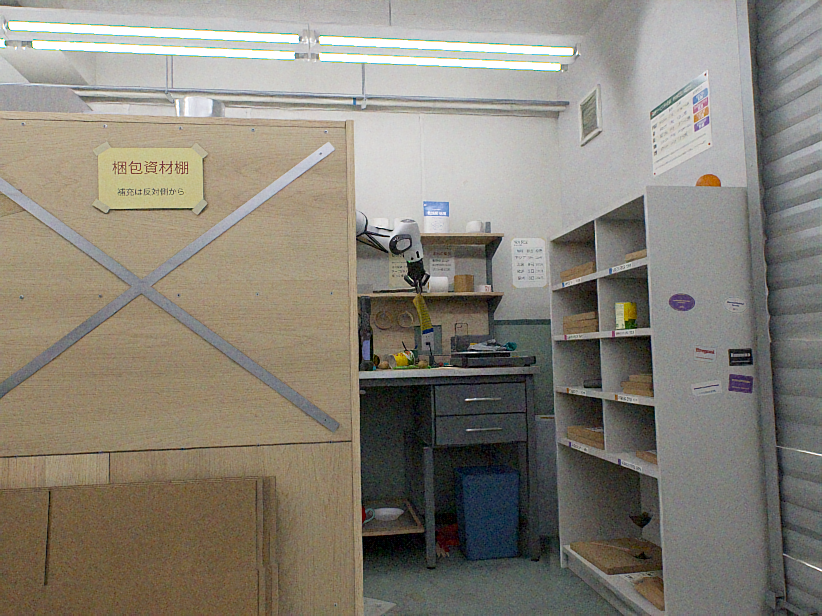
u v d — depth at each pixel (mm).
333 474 1338
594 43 3321
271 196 1359
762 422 1975
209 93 3423
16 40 2882
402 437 3573
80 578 1177
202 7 3079
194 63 3551
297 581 1313
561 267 2898
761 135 2045
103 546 1192
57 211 1295
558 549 3063
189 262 1326
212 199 1342
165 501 1221
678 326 2011
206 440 1306
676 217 2037
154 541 1206
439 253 3678
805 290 1844
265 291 1345
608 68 3166
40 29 2577
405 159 3689
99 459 1274
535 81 3842
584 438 2599
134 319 1302
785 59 1929
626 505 2864
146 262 1313
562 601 2429
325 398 1347
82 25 2614
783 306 1929
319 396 1346
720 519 1986
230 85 3572
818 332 1796
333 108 3623
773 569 1937
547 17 3253
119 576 1187
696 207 2049
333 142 1388
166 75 3321
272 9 3112
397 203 3664
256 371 1327
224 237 1340
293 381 1340
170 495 1225
